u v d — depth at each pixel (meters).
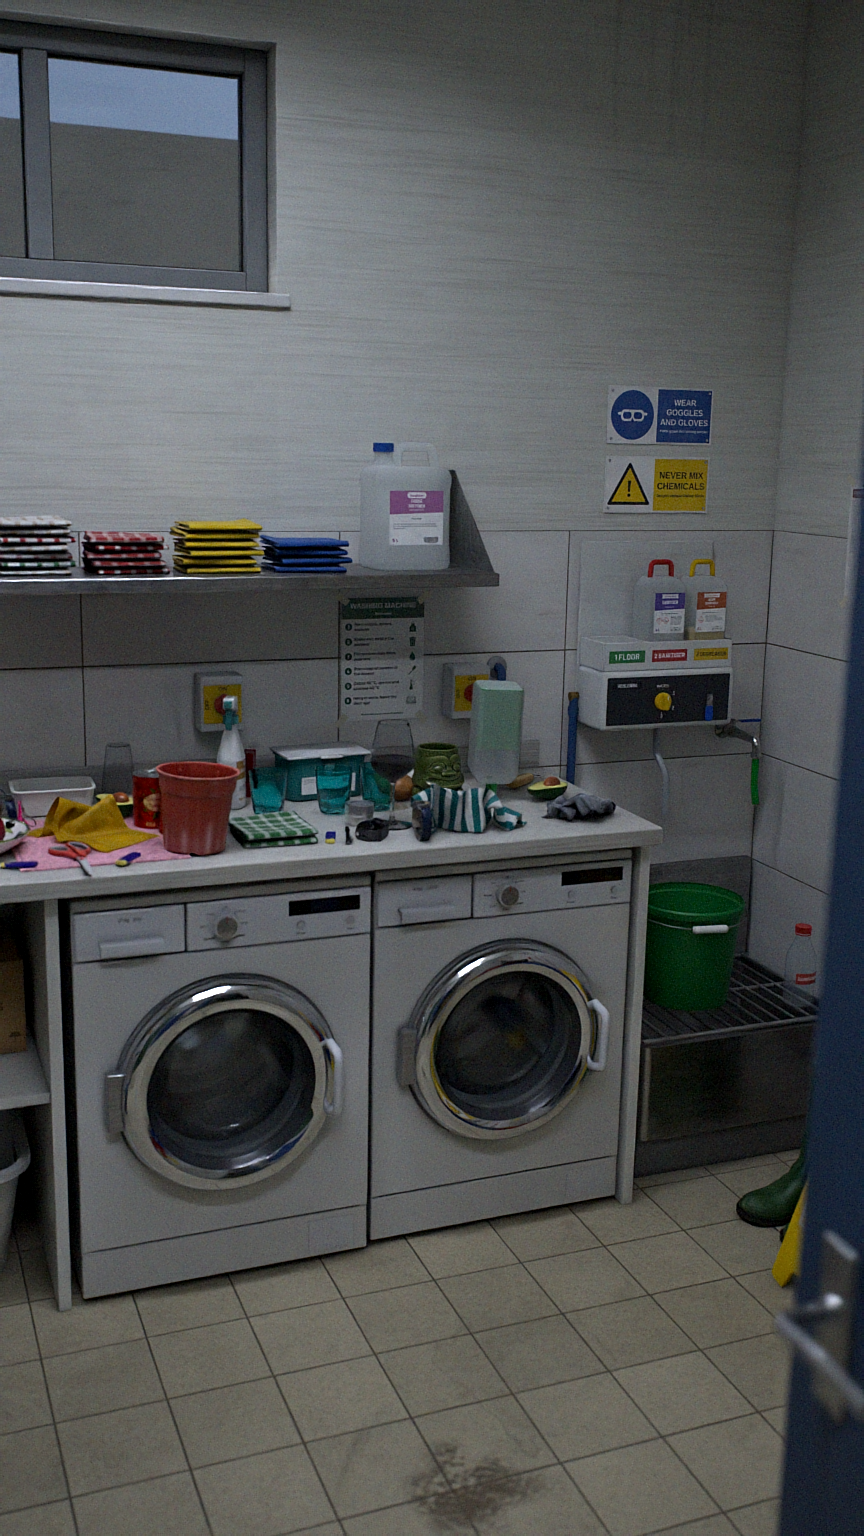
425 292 3.407
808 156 3.653
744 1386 2.751
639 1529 2.382
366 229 3.327
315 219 3.281
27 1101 2.846
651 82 3.505
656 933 3.606
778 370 3.790
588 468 3.649
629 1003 3.310
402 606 3.539
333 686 3.520
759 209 3.677
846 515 3.596
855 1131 1.180
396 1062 3.127
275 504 3.378
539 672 3.714
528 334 3.520
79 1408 2.648
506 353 3.509
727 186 3.632
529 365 3.537
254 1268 3.107
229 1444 2.562
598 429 3.637
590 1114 3.338
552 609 3.691
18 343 3.106
